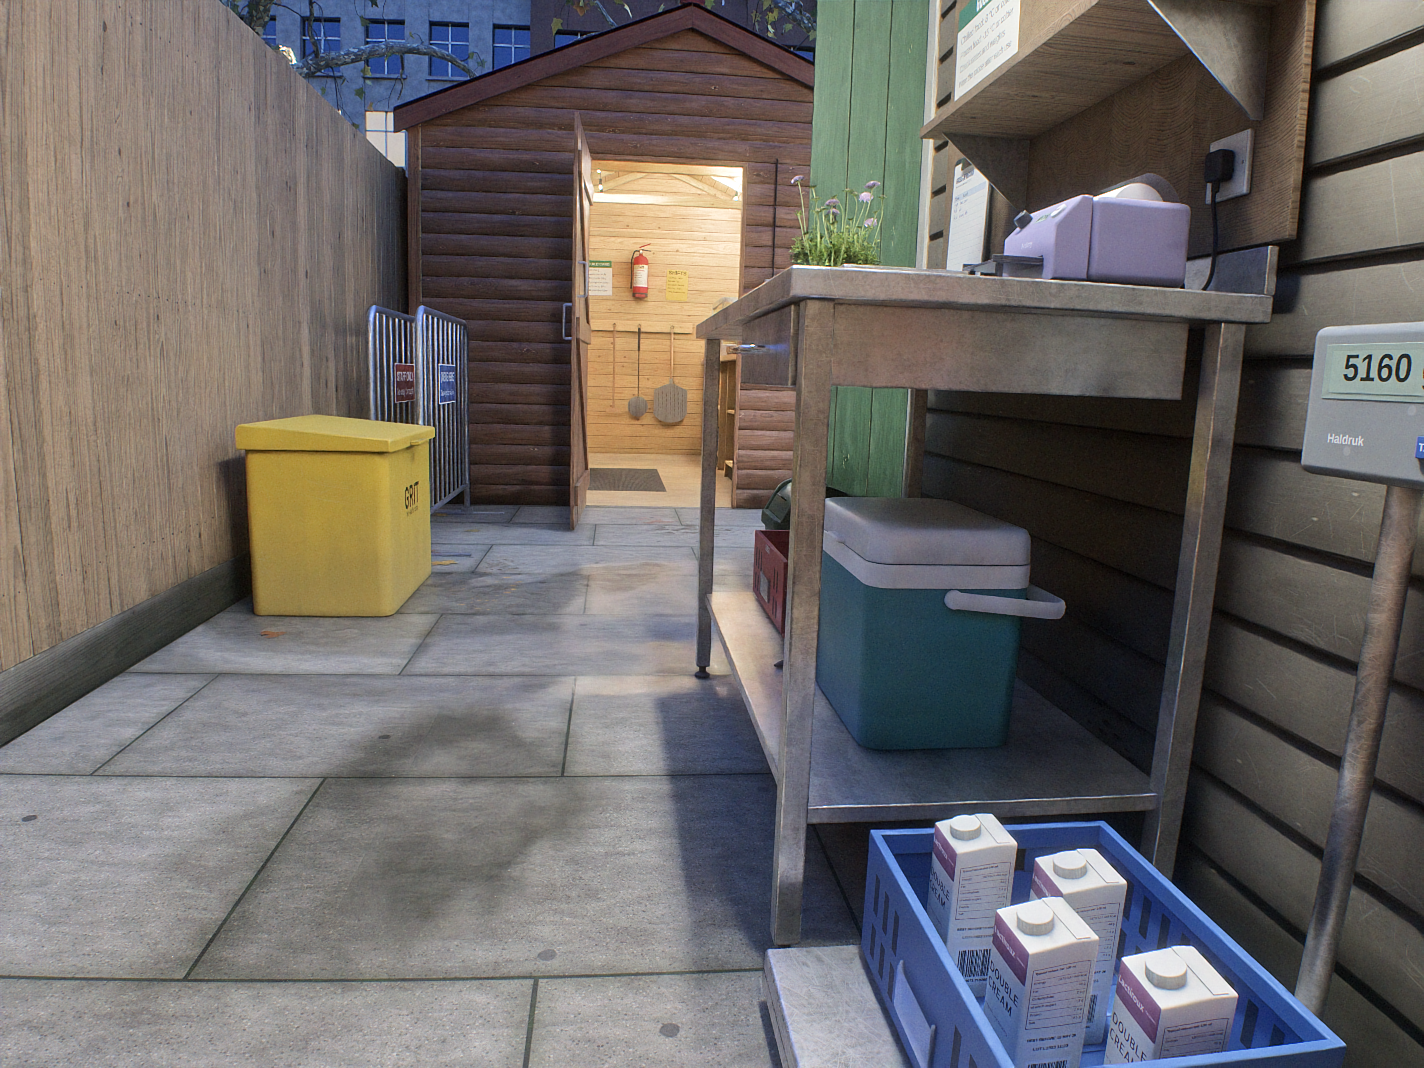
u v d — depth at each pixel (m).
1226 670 1.220
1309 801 1.057
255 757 1.742
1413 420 0.778
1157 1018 0.705
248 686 2.131
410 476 3.017
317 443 2.652
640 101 4.915
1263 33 1.077
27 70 1.732
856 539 1.360
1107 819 1.513
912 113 2.582
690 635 2.702
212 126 2.609
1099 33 1.198
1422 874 0.890
